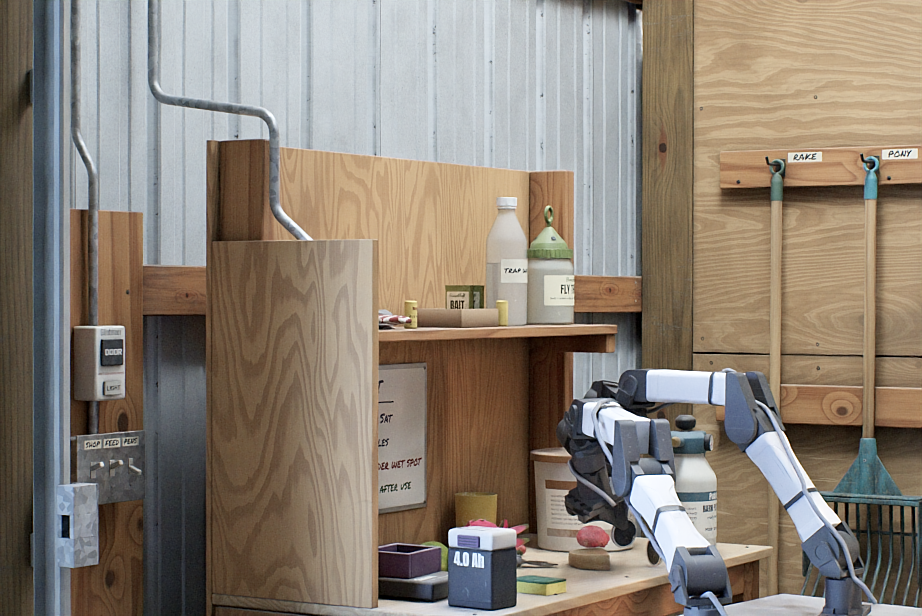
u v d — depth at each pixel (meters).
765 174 5.016
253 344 3.512
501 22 4.729
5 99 3.153
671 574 3.282
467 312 3.940
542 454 4.154
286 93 4.055
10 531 3.172
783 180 4.992
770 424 3.696
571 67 5.015
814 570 5.005
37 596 3.176
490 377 4.333
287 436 3.478
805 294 5.009
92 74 3.586
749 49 5.076
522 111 4.819
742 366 5.097
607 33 5.161
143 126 3.696
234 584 3.540
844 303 4.958
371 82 4.318
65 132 3.140
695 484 4.057
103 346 3.414
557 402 4.427
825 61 4.974
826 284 4.981
